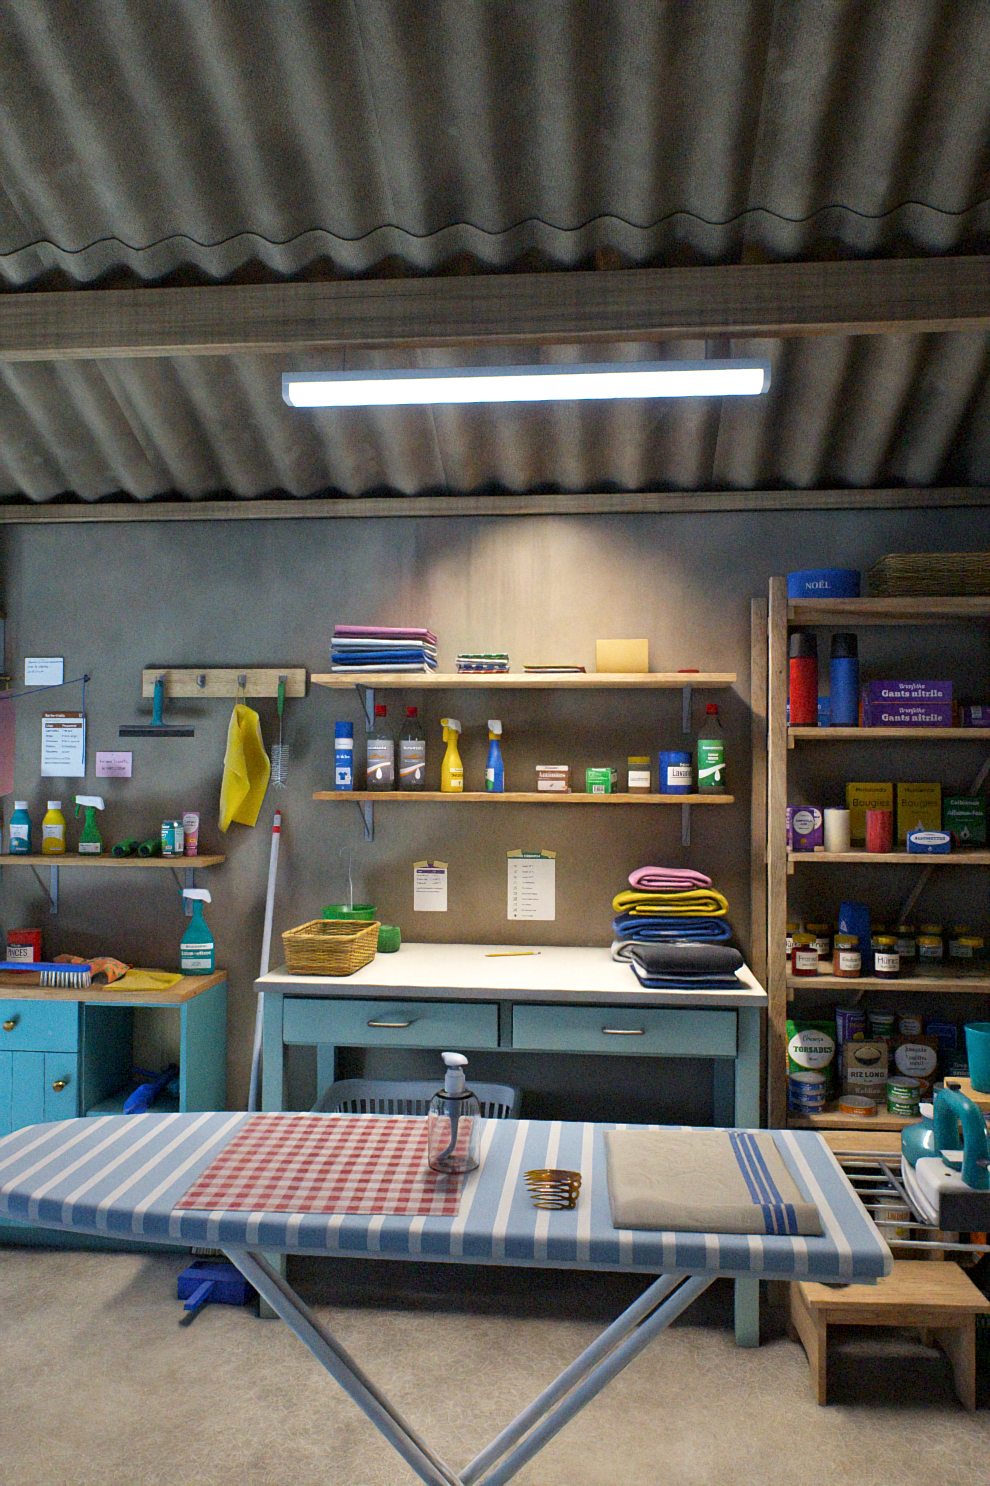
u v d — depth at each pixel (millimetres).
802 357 2846
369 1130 1591
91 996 3041
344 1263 3032
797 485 3235
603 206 2492
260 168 2397
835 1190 1376
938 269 2474
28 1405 2347
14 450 3266
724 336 2568
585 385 2549
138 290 2665
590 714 3285
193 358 2898
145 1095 3101
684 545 3266
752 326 2515
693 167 2389
